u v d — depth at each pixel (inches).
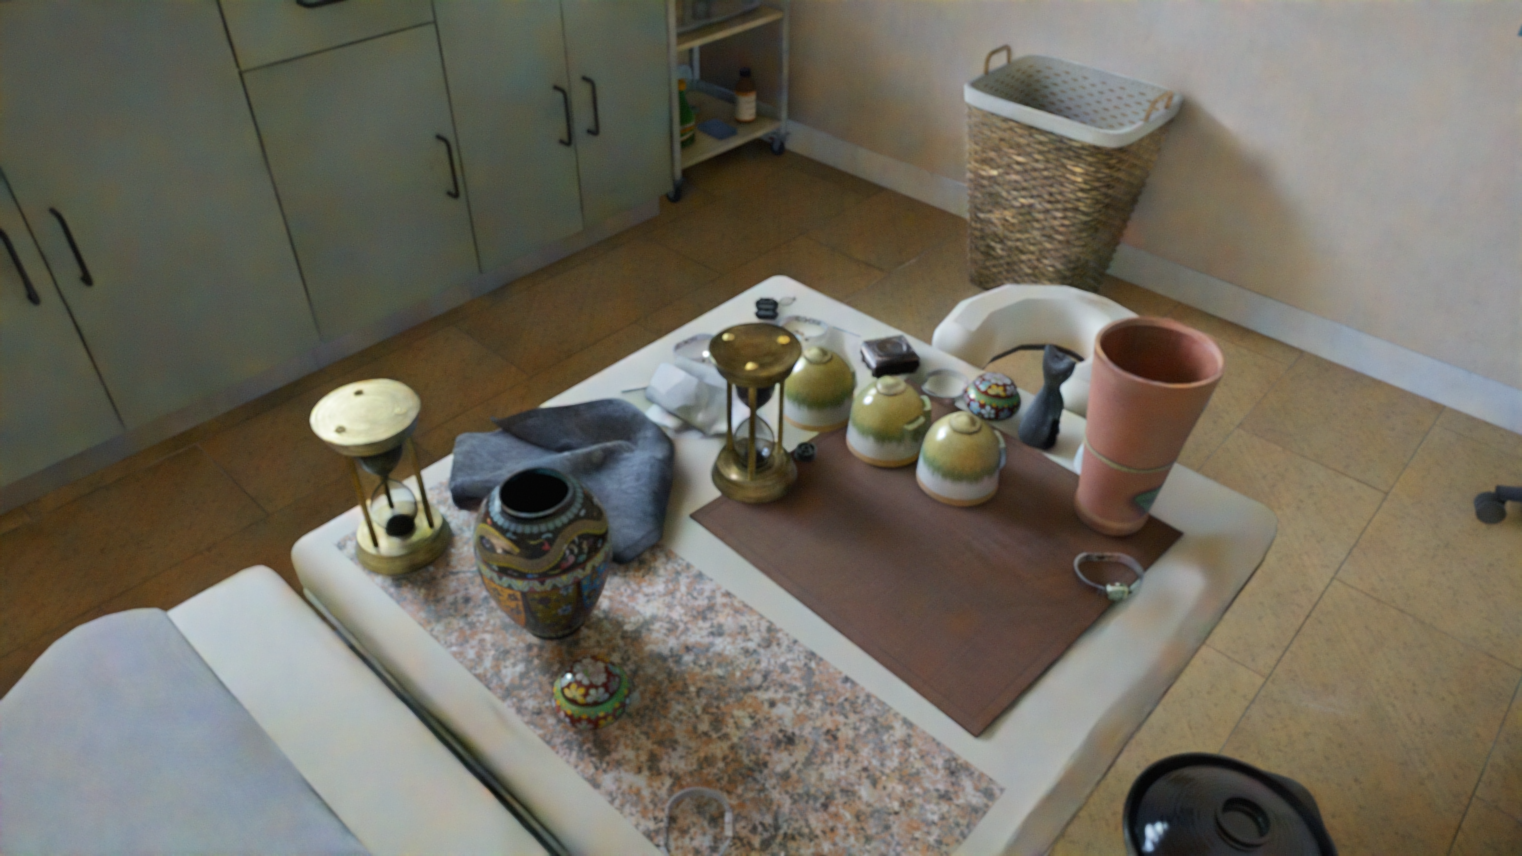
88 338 71.34
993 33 100.50
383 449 34.37
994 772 31.74
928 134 111.20
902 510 40.59
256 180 75.25
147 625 34.16
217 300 77.01
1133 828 53.47
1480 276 81.50
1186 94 90.57
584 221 101.19
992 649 35.28
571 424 43.05
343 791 30.89
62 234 67.30
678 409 43.98
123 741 30.43
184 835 28.47
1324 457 81.82
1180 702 63.32
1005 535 39.60
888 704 33.63
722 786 31.16
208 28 68.42
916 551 38.86
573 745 32.18
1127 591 36.83
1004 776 31.64
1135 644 35.73
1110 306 54.26
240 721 31.73
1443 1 74.96
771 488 40.65
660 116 102.64
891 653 35.07
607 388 46.77
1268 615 68.90
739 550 38.75
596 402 43.52
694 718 33.03
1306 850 51.39
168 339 75.54
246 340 80.14
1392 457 81.95
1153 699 35.12
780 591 37.38
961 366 48.55
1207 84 88.96
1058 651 35.26
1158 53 90.59
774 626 36.03
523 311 96.57
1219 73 87.87
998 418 44.35
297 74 74.11
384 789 30.96
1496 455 82.35
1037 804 30.97
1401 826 57.10
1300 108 84.80
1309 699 63.65
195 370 78.12
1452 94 77.20
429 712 35.08
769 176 119.92
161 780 29.55
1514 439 83.98
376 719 32.87
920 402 42.22
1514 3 72.25
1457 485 79.45
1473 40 74.81
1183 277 98.42
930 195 114.43
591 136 97.11
